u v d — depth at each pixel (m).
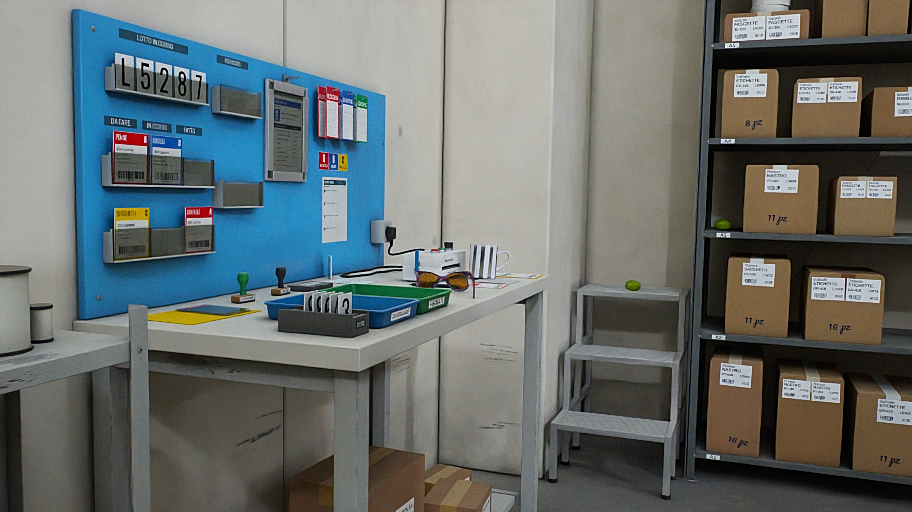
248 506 2.036
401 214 2.846
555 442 3.099
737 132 3.035
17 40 1.339
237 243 1.900
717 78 3.490
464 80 3.134
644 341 3.734
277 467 2.156
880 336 2.907
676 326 3.678
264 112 1.980
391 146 2.742
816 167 2.941
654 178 3.665
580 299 3.471
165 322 1.473
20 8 1.342
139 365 1.198
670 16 3.590
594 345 3.438
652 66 3.633
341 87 2.341
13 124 1.339
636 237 3.712
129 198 1.563
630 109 3.680
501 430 3.185
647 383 3.743
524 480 2.485
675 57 3.595
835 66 3.372
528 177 3.072
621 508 2.873
